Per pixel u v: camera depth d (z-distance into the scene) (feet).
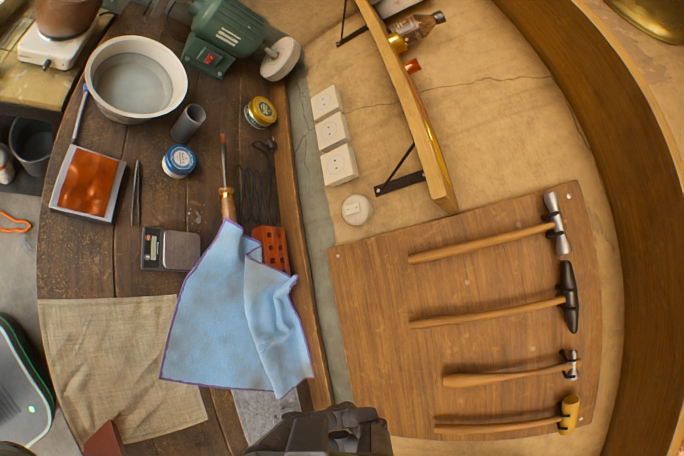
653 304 0.425
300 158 2.230
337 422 0.444
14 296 1.171
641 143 0.427
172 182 1.398
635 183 0.543
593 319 0.806
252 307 1.628
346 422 0.442
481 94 1.323
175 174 1.377
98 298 0.853
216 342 1.359
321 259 2.001
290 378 1.735
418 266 1.478
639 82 0.308
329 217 1.983
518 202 1.147
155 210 1.263
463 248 1.216
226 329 1.454
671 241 0.319
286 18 1.931
